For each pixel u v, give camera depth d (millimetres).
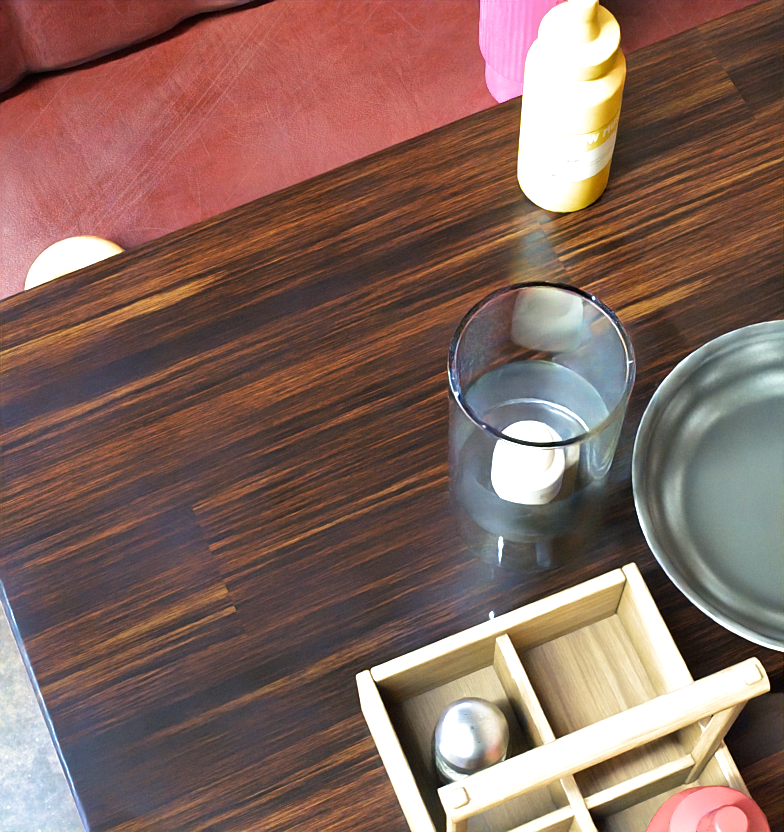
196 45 1481
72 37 1412
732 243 1041
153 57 1476
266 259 1043
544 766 697
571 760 698
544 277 1034
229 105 1456
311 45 1479
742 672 710
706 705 707
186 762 914
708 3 1491
